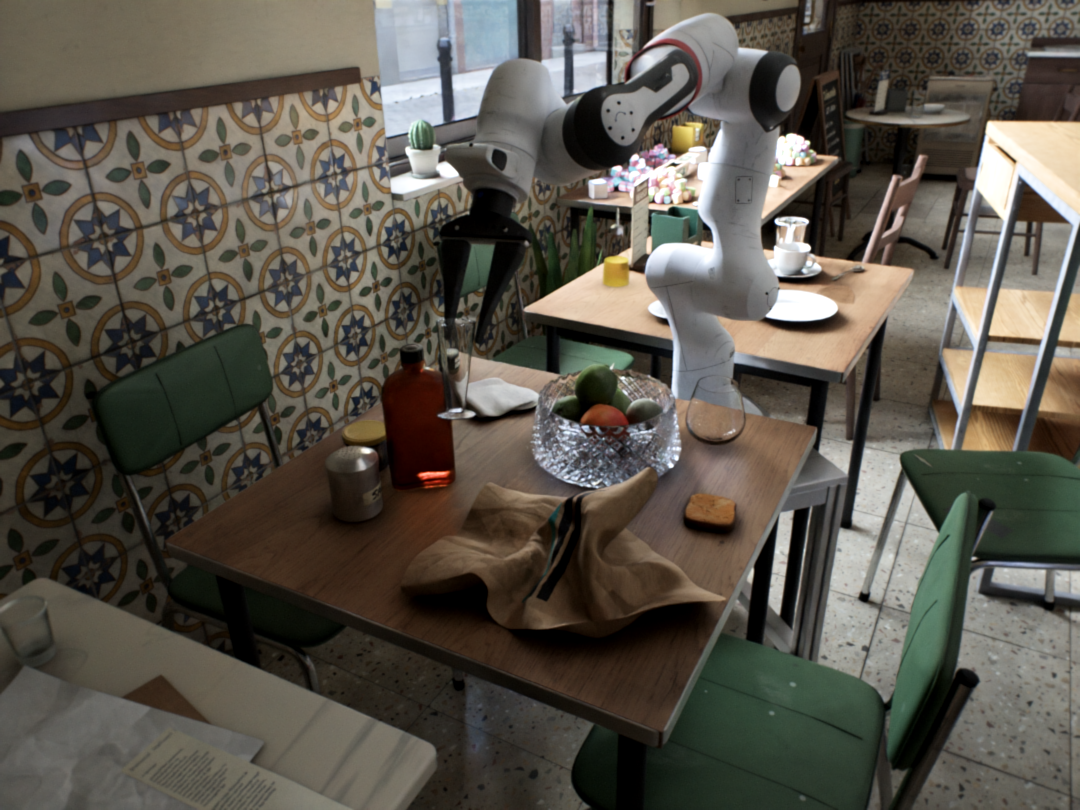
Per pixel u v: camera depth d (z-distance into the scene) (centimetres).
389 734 82.4
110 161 147.7
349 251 205.8
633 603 97.5
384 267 218.7
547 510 113.1
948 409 288.2
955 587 88.7
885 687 185.0
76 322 148.3
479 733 175.4
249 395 163.3
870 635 199.5
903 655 95.1
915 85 665.2
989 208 264.7
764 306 141.7
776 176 292.3
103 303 152.0
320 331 202.6
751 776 111.3
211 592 148.1
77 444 153.2
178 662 91.8
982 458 183.5
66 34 137.0
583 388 126.0
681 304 150.3
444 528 112.4
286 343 193.6
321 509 117.1
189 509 178.8
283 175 182.6
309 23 180.4
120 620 98.1
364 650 197.9
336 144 194.6
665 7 357.2
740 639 135.6
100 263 149.9
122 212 151.6
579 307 187.9
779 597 212.2
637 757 90.0
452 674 190.5
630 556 106.0
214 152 166.0
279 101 177.6
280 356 192.8
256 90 170.4
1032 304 260.7
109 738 82.1
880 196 593.5
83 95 141.3
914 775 86.6
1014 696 182.3
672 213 227.5
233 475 187.7
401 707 182.1
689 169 321.7
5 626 97.6
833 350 163.6
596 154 105.9
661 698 85.2
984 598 210.7
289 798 75.6
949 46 644.2
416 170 229.1
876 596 212.0
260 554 108.0
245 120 170.9
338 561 106.4
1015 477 176.1
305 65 181.8
